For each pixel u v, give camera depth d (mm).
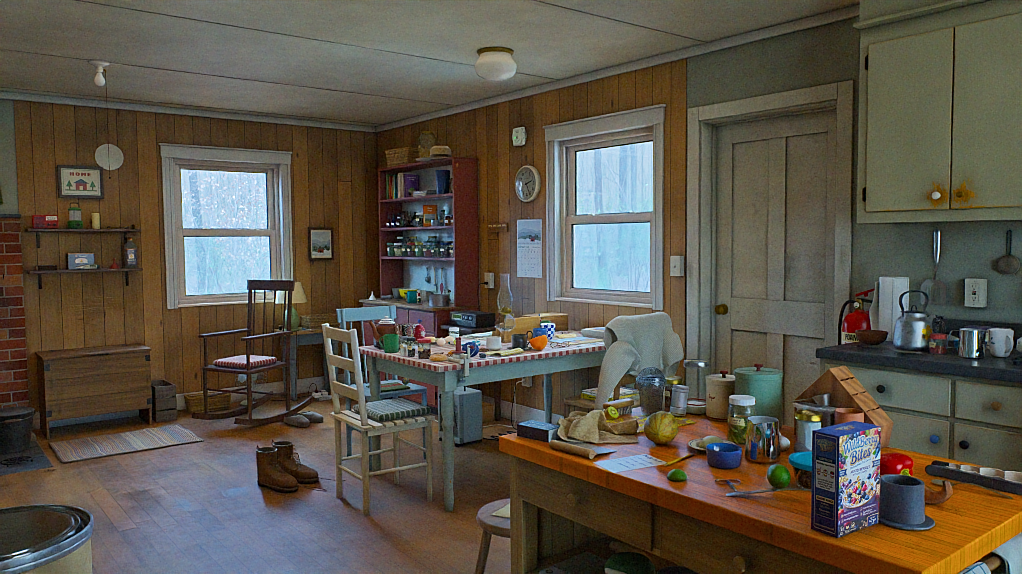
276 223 6750
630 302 4877
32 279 5587
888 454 1811
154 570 3186
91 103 5754
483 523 2505
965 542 1458
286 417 5716
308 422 5639
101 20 3724
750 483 1820
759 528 1586
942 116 3018
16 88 5317
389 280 6892
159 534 3580
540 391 5538
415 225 6513
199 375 6348
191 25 3823
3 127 5445
